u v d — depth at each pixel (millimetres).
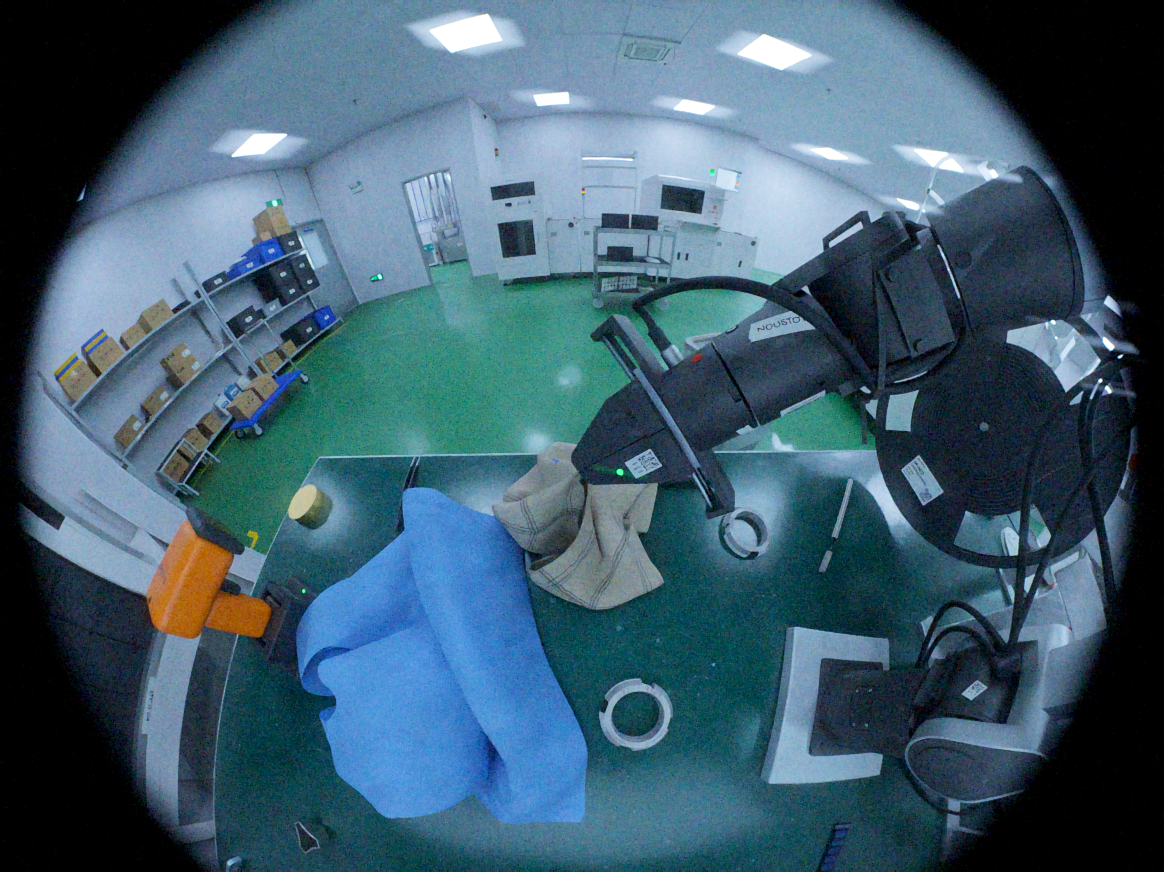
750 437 1013
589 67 1305
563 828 89
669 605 208
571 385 1649
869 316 65
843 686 109
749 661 167
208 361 1403
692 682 163
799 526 244
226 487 1175
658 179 2194
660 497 280
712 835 72
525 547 227
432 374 1851
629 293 2380
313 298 3067
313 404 1776
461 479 304
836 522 236
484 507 279
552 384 1664
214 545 92
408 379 1839
